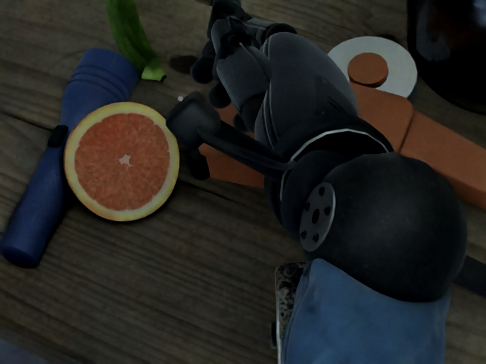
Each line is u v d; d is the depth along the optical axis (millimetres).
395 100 815
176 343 771
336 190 505
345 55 847
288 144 571
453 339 751
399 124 804
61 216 834
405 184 499
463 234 510
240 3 696
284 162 568
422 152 794
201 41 906
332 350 488
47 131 876
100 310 791
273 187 575
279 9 915
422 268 494
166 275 800
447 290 526
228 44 651
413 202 494
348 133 573
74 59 911
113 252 814
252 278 791
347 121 573
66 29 928
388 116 808
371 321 485
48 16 938
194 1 930
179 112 510
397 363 483
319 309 496
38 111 887
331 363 486
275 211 580
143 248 813
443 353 504
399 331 487
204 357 764
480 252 782
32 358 1736
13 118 887
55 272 810
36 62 914
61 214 822
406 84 827
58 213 814
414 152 795
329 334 491
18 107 892
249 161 553
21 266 811
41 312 794
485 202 784
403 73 833
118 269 806
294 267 781
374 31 893
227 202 826
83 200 800
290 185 541
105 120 800
